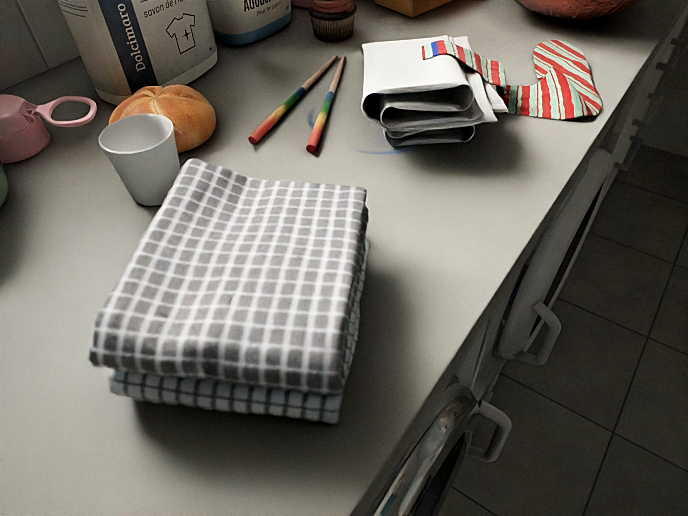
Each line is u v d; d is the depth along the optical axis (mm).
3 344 362
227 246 328
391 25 725
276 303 294
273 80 622
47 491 291
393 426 312
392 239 425
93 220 452
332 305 290
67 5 506
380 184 476
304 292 298
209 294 301
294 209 361
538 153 503
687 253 1630
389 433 309
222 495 287
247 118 563
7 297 393
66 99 534
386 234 430
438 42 565
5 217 458
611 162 912
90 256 421
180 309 296
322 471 295
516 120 546
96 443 310
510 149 509
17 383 340
